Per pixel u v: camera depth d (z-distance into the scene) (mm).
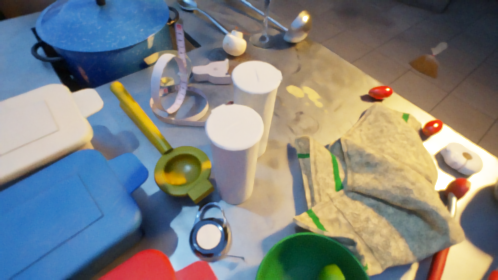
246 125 218
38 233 209
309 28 495
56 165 248
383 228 275
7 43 475
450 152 366
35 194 229
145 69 456
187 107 408
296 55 511
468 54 2177
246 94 250
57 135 269
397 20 2452
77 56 420
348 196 303
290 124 401
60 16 430
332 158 339
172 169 320
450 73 1998
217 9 599
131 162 256
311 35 2194
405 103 447
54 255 201
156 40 464
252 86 248
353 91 457
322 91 452
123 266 200
